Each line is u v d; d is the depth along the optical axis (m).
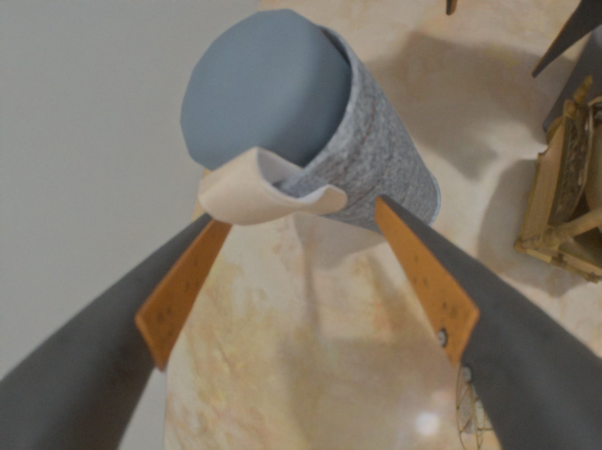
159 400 0.394
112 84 0.249
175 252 0.058
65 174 0.235
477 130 0.198
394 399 0.214
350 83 0.074
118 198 0.293
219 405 0.330
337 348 0.250
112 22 0.219
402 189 0.122
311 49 0.059
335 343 0.252
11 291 0.199
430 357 0.203
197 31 0.308
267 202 0.063
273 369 0.287
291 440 0.265
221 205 0.066
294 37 0.060
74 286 0.265
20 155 0.188
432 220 0.211
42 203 0.219
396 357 0.219
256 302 0.308
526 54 0.169
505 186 0.183
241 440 0.304
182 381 0.378
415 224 0.069
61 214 0.240
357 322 0.243
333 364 0.250
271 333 0.293
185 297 0.056
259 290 0.307
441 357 0.198
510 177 0.181
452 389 0.188
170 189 0.349
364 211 0.118
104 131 0.259
